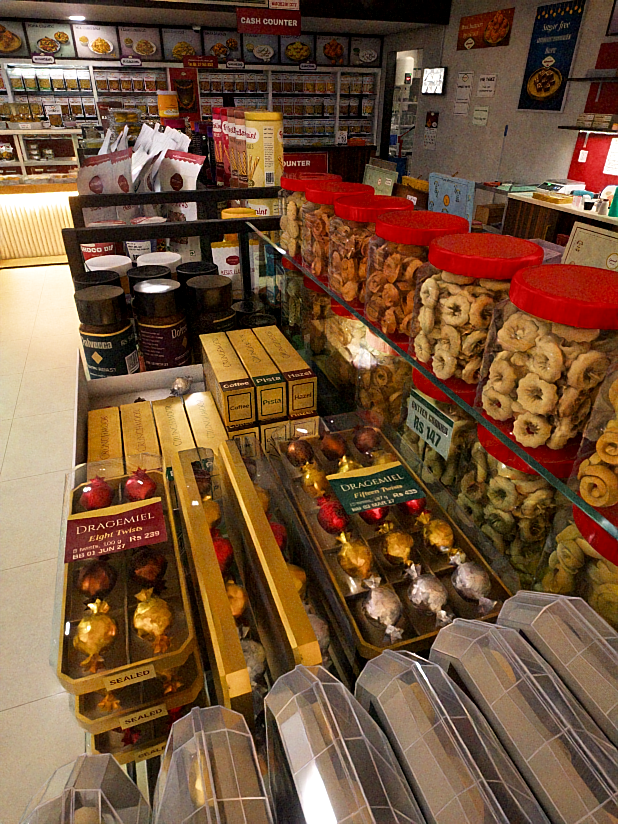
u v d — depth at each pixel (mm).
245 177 1439
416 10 5646
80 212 1193
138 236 936
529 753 238
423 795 221
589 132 4373
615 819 221
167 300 781
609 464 399
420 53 11612
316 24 6077
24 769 1445
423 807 228
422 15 5691
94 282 808
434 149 6456
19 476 2534
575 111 4486
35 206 5235
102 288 785
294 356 698
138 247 1094
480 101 5557
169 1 4890
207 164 2019
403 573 389
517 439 452
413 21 5686
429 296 543
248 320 866
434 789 224
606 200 3711
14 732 1528
